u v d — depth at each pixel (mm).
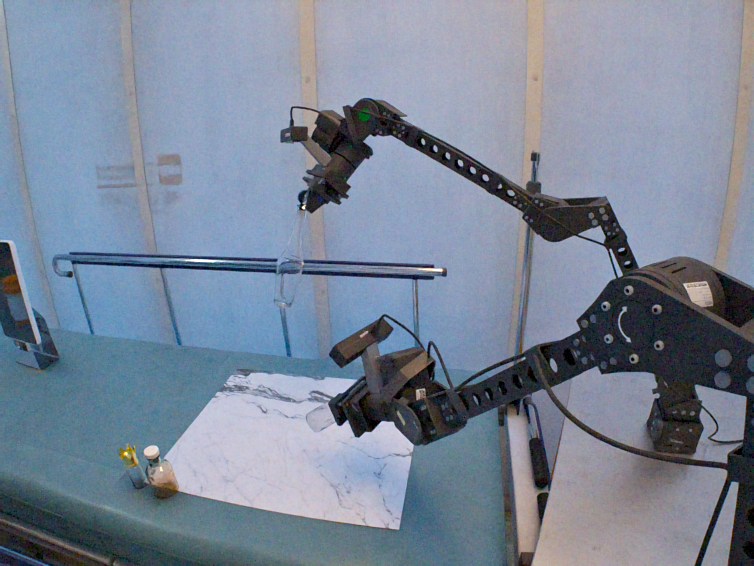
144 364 1181
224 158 1275
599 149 1100
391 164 1206
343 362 670
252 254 1365
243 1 1110
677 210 1112
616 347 292
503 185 798
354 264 1203
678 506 668
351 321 1387
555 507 706
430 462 846
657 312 256
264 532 686
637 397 980
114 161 1336
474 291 1289
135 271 1465
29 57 1257
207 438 905
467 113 1128
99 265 1487
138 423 941
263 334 1459
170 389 1072
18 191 1446
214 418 969
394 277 1198
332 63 1136
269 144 1239
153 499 736
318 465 839
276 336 1453
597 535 639
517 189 791
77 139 1332
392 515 723
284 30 1123
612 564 583
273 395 1057
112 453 841
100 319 1573
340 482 797
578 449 837
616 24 984
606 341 296
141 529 678
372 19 1082
